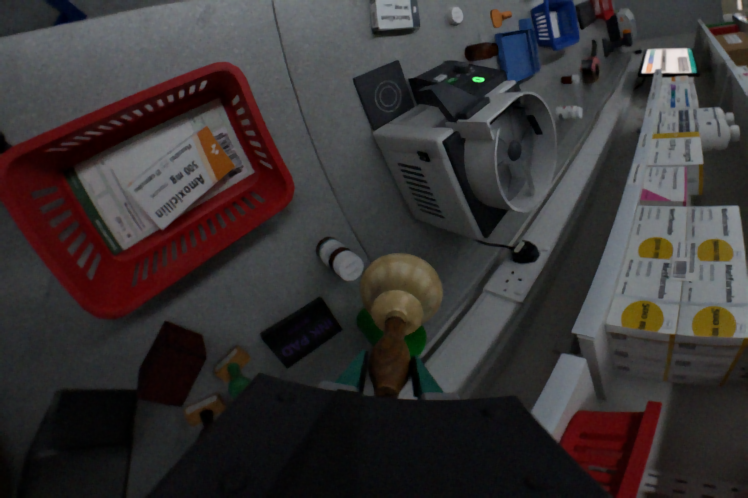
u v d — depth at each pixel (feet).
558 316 1.316
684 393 0.684
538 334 1.215
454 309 1.425
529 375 0.968
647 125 2.017
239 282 0.677
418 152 1.215
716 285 0.729
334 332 0.902
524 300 1.330
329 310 0.931
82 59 0.340
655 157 1.683
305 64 1.173
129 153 0.453
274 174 0.853
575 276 1.594
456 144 1.205
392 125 1.443
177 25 0.680
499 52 2.536
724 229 0.947
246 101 0.763
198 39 0.756
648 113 2.208
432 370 0.933
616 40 6.264
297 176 1.048
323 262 1.034
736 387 0.609
